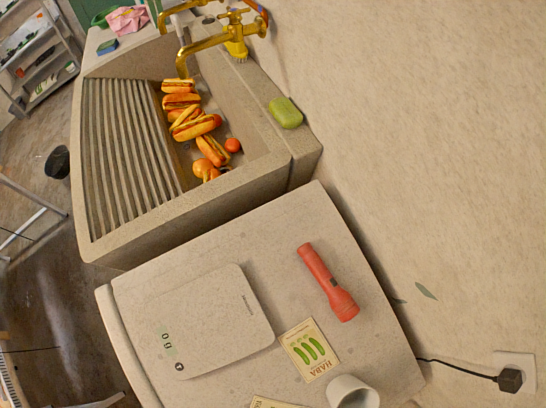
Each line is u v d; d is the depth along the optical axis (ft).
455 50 0.476
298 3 1.019
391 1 0.568
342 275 1.464
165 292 1.416
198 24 2.299
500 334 0.619
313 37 1.104
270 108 1.675
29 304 3.653
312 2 0.926
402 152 0.964
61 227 4.372
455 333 0.956
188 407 1.149
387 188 1.189
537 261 0.421
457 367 0.876
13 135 5.559
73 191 1.548
